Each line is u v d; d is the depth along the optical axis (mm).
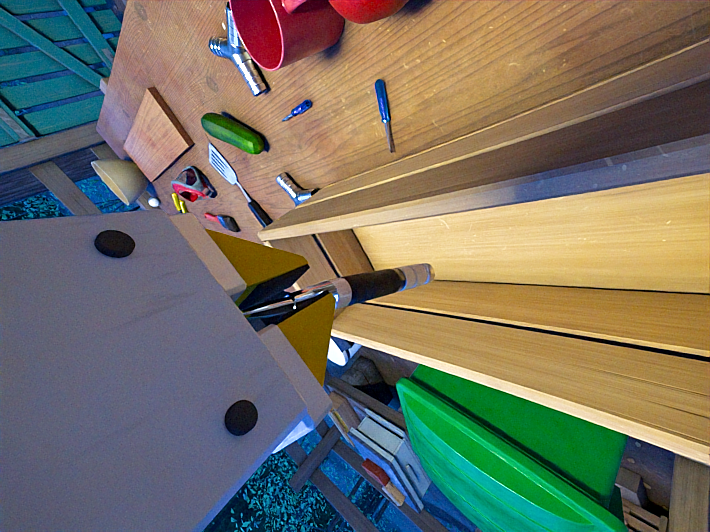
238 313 81
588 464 807
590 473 795
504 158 237
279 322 112
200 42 637
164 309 71
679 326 298
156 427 59
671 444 242
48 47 2126
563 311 361
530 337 352
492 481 836
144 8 695
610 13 275
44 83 2142
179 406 62
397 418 2583
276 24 432
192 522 55
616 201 311
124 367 61
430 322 449
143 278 72
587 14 282
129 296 68
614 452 818
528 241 388
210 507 57
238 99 663
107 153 2362
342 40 433
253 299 117
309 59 486
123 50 869
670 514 1114
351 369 3251
